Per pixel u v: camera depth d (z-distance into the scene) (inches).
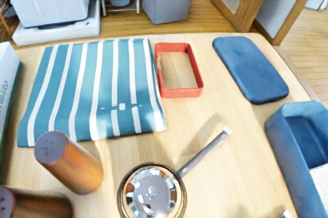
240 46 14.21
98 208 7.58
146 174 6.84
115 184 8.24
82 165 6.25
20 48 52.19
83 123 9.16
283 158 8.86
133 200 6.32
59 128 8.94
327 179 7.45
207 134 10.09
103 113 9.66
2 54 9.60
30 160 8.38
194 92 11.00
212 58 13.76
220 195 8.31
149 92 11.12
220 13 73.29
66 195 7.72
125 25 61.91
